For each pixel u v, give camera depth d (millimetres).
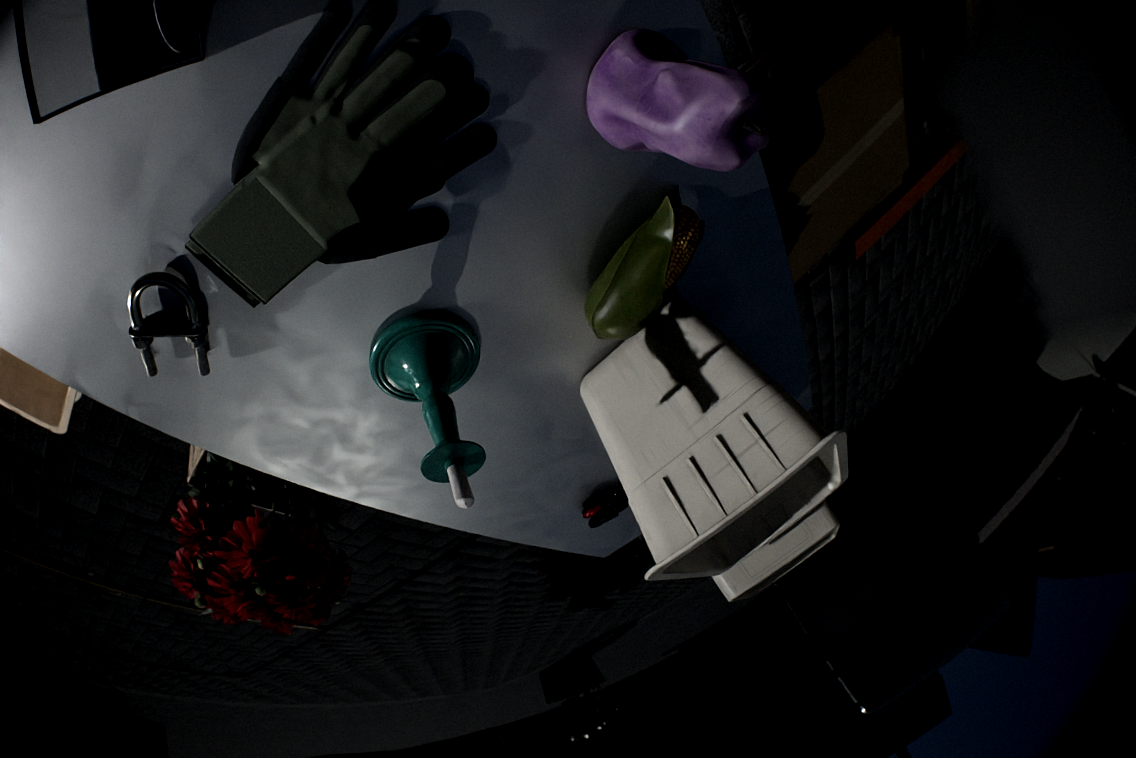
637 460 401
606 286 369
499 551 2020
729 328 543
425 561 1832
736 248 448
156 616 1446
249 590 453
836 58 701
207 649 1864
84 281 211
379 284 328
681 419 390
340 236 280
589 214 356
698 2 251
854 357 2164
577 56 261
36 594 1008
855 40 676
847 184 952
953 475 6863
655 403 416
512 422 506
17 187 141
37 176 148
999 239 2189
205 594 461
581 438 583
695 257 435
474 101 255
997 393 6368
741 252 455
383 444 451
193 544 465
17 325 191
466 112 259
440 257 334
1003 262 2580
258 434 376
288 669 2474
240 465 524
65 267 196
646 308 367
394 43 213
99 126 159
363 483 483
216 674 2209
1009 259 2641
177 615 1494
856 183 961
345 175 252
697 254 433
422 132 258
